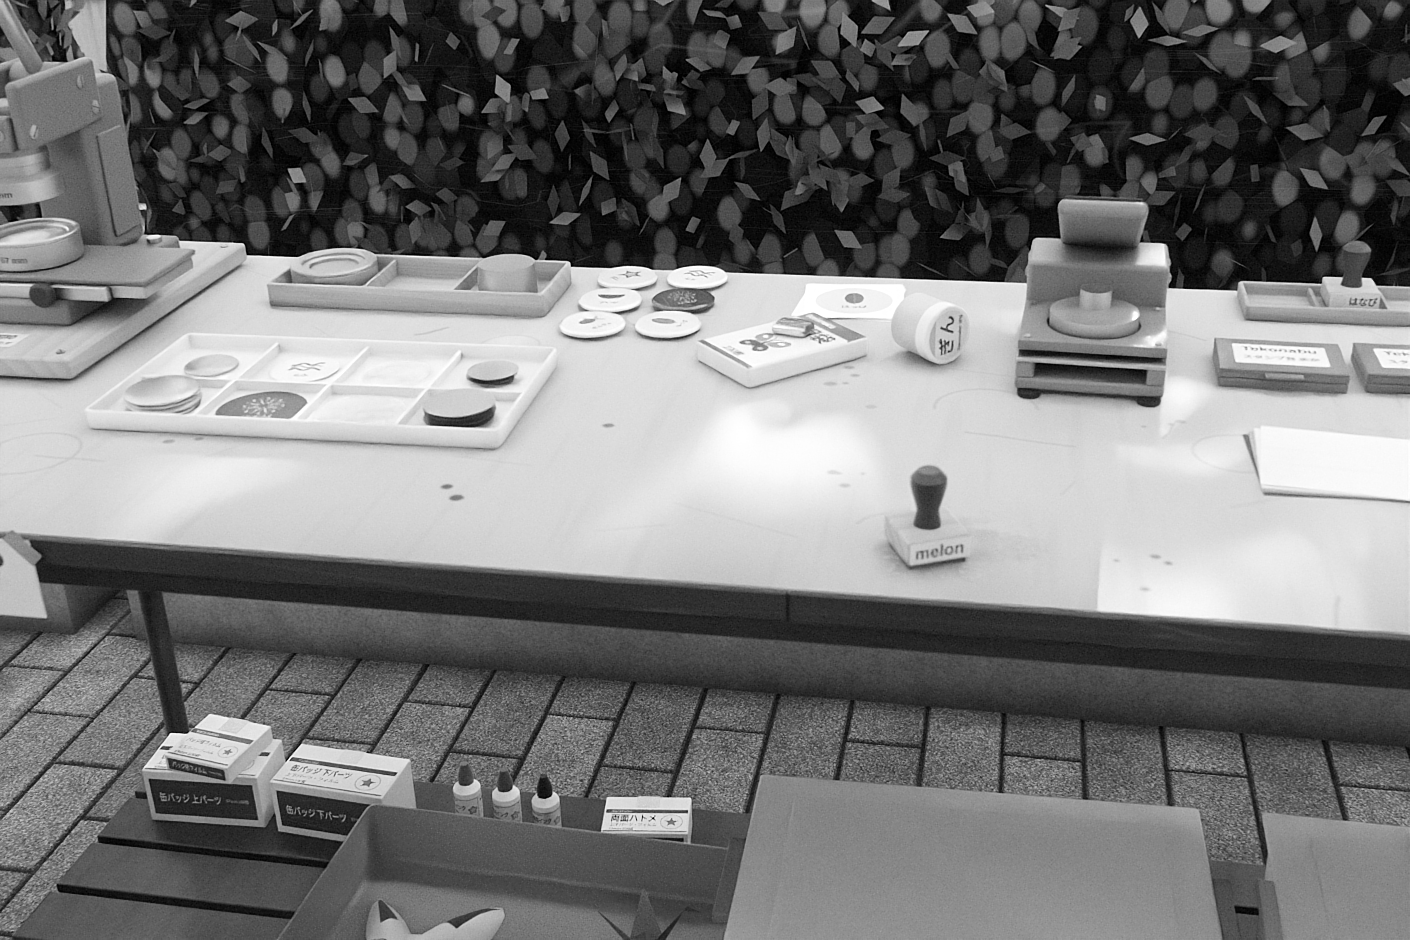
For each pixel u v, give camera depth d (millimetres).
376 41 1906
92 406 1202
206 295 1483
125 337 1357
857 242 1854
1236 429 1146
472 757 1994
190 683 2168
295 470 1123
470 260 1493
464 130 1927
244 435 1178
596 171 1884
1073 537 1002
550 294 1418
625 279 1470
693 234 1929
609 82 1856
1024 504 1045
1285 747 1970
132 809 1718
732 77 1835
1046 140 1802
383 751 2011
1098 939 1245
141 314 1380
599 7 1828
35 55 1360
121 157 1452
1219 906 1283
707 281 1459
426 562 994
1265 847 1802
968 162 1824
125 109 2029
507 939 1513
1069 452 1118
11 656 2246
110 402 1226
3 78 1369
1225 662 960
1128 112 1771
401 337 1366
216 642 2251
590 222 1933
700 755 1986
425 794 1729
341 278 1440
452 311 1416
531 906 1555
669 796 1916
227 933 1535
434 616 2160
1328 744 1974
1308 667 951
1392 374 1192
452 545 1013
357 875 1581
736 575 968
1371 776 1912
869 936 1255
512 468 1117
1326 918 1267
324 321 1408
